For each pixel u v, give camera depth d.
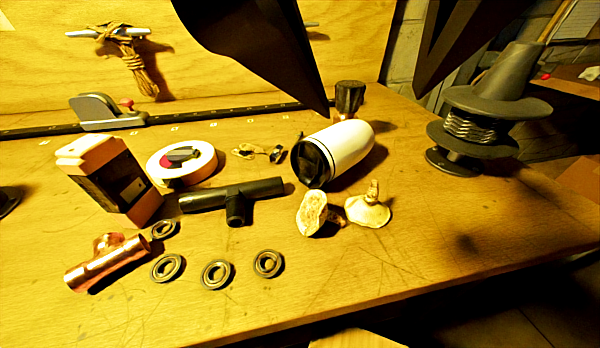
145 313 0.204
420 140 0.449
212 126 0.525
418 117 0.540
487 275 0.248
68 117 0.591
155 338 0.188
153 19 0.547
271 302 0.209
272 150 0.392
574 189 1.179
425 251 0.248
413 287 0.217
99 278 0.218
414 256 0.244
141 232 0.278
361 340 0.306
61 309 0.208
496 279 1.043
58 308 0.209
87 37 0.515
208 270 0.229
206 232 0.276
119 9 0.521
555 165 1.383
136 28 0.522
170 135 0.493
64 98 0.623
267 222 0.287
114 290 0.221
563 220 0.279
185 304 0.209
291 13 0.076
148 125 0.536
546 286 1.013
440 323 0.905
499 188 0.329
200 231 0.278
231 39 0.052
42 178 0.374
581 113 1.236
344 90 0.366
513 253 0.244
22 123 0.566
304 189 0.337
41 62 0.558
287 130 0.499
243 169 0.382
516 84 0.269
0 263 0.248
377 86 0.753
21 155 0.437
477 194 0.320
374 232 0.270
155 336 0.189
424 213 0.293
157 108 0.631
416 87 0.093
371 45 0.702
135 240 0.235
